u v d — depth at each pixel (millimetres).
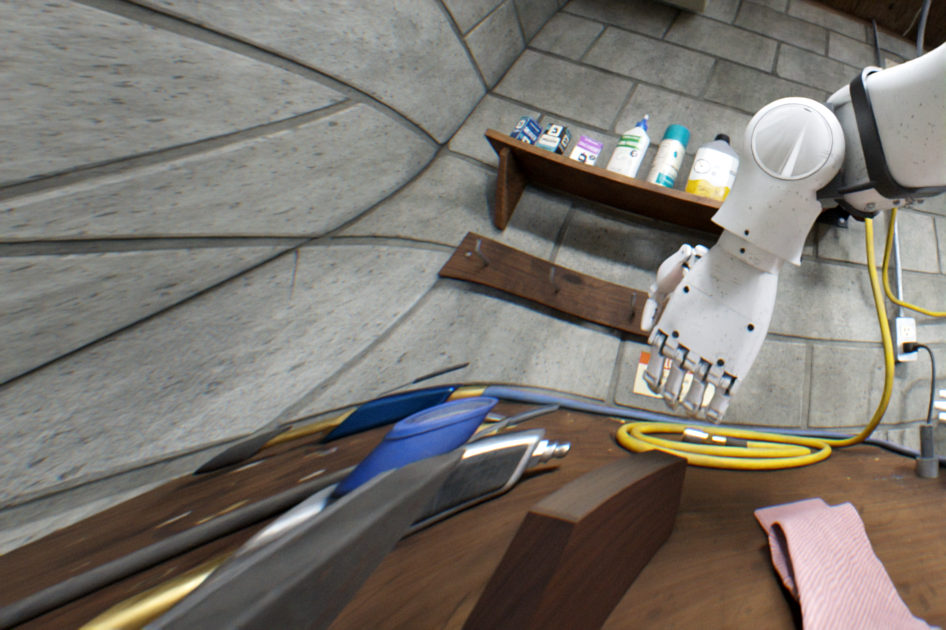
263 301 415
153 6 336
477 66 650
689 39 1130
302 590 117
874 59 1478
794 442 449
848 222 927
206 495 305
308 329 407
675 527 194
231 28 357
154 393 378
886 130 224
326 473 288
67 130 335
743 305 220
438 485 146
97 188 351
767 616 150
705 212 672
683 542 183
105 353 389
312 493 260
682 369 212
